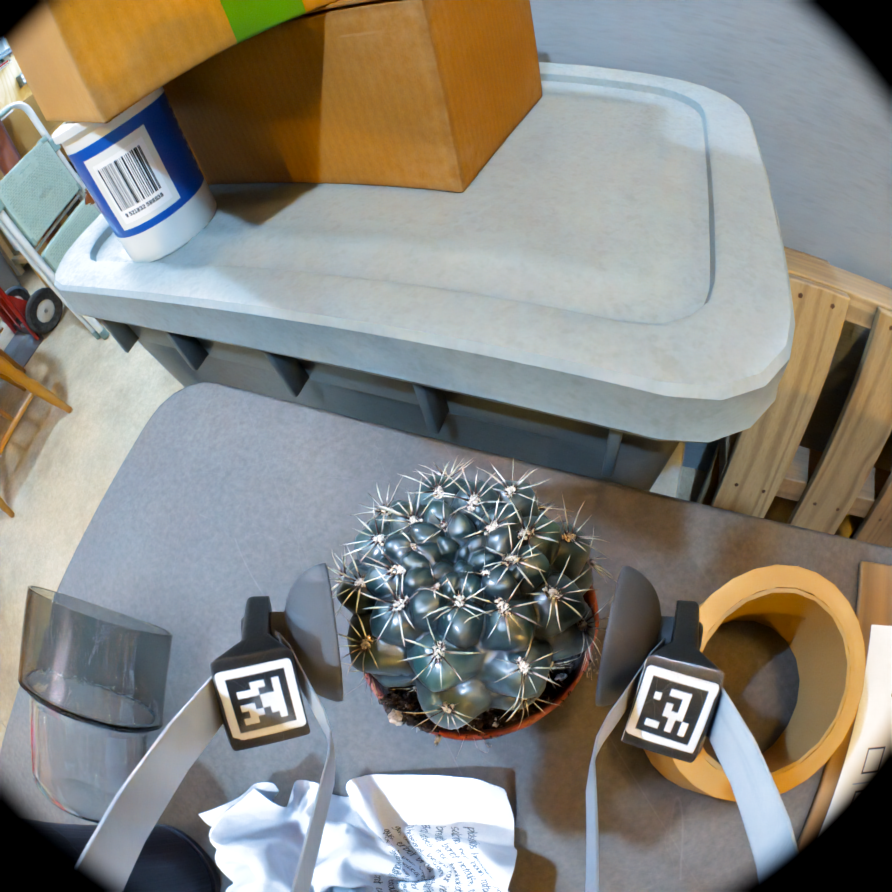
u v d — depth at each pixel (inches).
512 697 5.28
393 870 5.78
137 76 7.23
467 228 11.94
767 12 11.06
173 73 7.78
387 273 11.50
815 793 5.32
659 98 15.22
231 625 9.85
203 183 14.37
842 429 19.29
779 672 7.12
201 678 9.24
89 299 14.39
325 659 4.61
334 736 8.27
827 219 17.28
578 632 5.48
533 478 10.54
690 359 8.20
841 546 8.02
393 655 5.48
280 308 10.84
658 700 3.63
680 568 8.83
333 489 11.27
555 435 12.49
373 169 13.34
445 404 13.08
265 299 11.14
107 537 11.65
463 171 12.46
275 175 15.06
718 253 9.59
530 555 5.30
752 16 11.64
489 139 13.22
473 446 15.35
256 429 12.61
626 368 8.35
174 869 5.58
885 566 7.26
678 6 13.05
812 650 6.55
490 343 9.17
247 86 12.11
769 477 22.92
